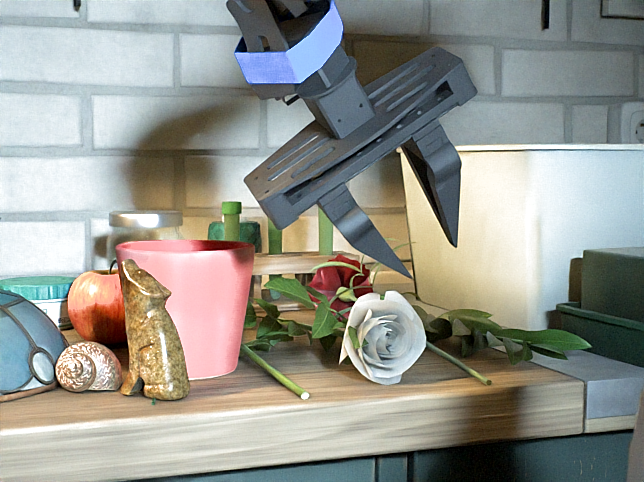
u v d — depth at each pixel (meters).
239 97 1.280
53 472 0.624
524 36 1.407
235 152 1.286
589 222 0.936
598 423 0.753
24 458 0.618
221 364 0.759
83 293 0.874
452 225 0.660
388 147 0.617
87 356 0.705
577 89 1.438
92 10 1.212
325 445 0.683
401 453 0.741
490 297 1.006
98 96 1.223
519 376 0.762
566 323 0.881
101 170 1.231
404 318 0.736
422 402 0.704
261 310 1.086
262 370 0.785
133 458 0.640
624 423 0.761
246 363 0.812
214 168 1.275
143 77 1.238
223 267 0.738
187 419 0.650
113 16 1.221
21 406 0.670
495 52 1.395
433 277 1.121
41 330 0.739
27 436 0.618
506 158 0.943
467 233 1.034
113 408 0.665
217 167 1.277
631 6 1.412
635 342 0.796
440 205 0.649
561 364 0.807
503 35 1.396
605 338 0.832
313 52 0.576
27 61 1.192
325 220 1.329
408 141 0.639
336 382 0.742
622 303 0.839
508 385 0.732
